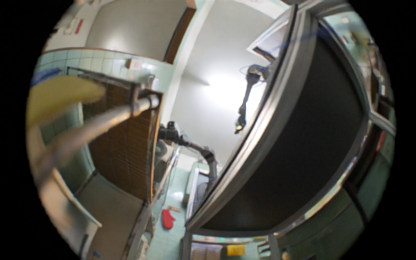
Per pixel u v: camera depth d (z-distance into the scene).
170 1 1.231
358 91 0.181
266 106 0.252
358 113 0.232
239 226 0.551
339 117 0.255
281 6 0.878
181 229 1.068
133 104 0.182
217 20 1.448
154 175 1.071
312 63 0.205
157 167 1.019
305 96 0.245
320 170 0.356
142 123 0.311
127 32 1.455
